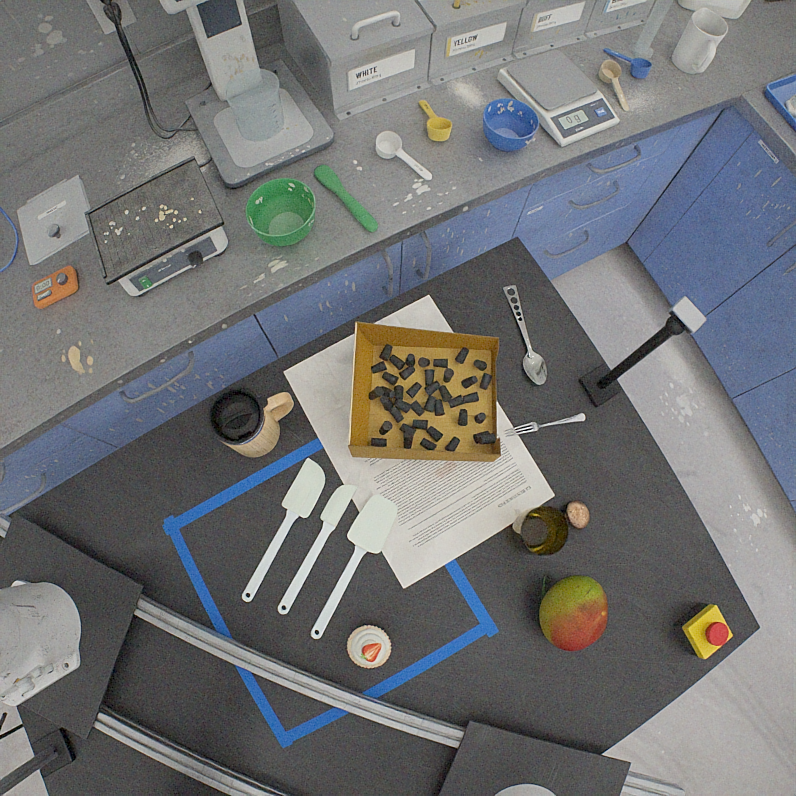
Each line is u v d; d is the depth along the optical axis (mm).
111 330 881
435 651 803
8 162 959
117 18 817
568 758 724
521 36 1038
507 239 1292
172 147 990
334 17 877
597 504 871
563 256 1643
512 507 866
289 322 1094
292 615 812
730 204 1329
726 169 1278
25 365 860
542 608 757
